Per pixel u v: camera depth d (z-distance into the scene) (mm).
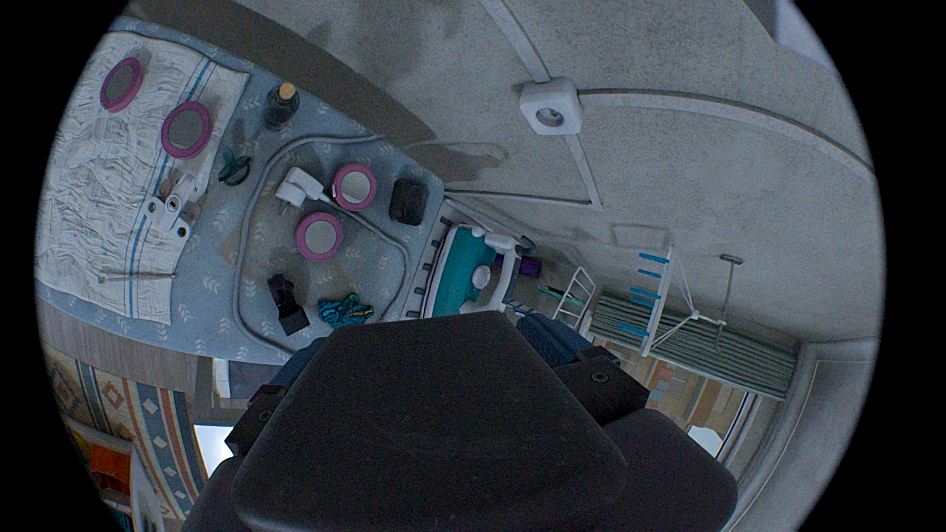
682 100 172
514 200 780
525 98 278
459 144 543
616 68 196
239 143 200
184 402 640
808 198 110
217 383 662
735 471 496
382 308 422
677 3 77
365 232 364
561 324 95
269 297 276
